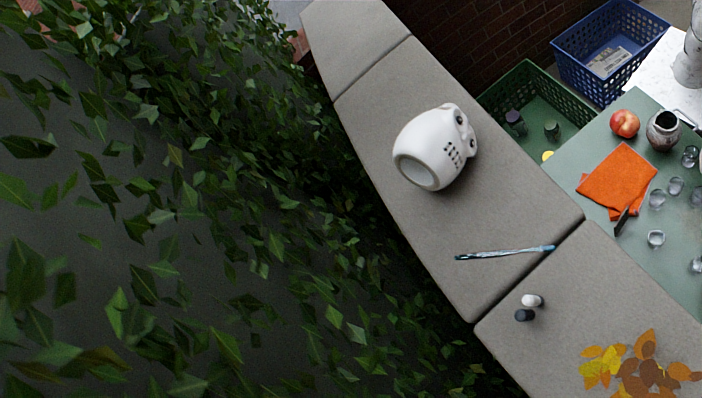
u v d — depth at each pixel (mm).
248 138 434
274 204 432
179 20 232
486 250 509
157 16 134
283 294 333
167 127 178
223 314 208
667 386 440
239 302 209
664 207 972
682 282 902
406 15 981
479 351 772
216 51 353
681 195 983
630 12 1714
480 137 574
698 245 935
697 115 1165
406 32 677
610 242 514
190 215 182
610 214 947
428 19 1066
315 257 467
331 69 653
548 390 441
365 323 388
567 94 1476
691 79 1164
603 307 481
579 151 1031
